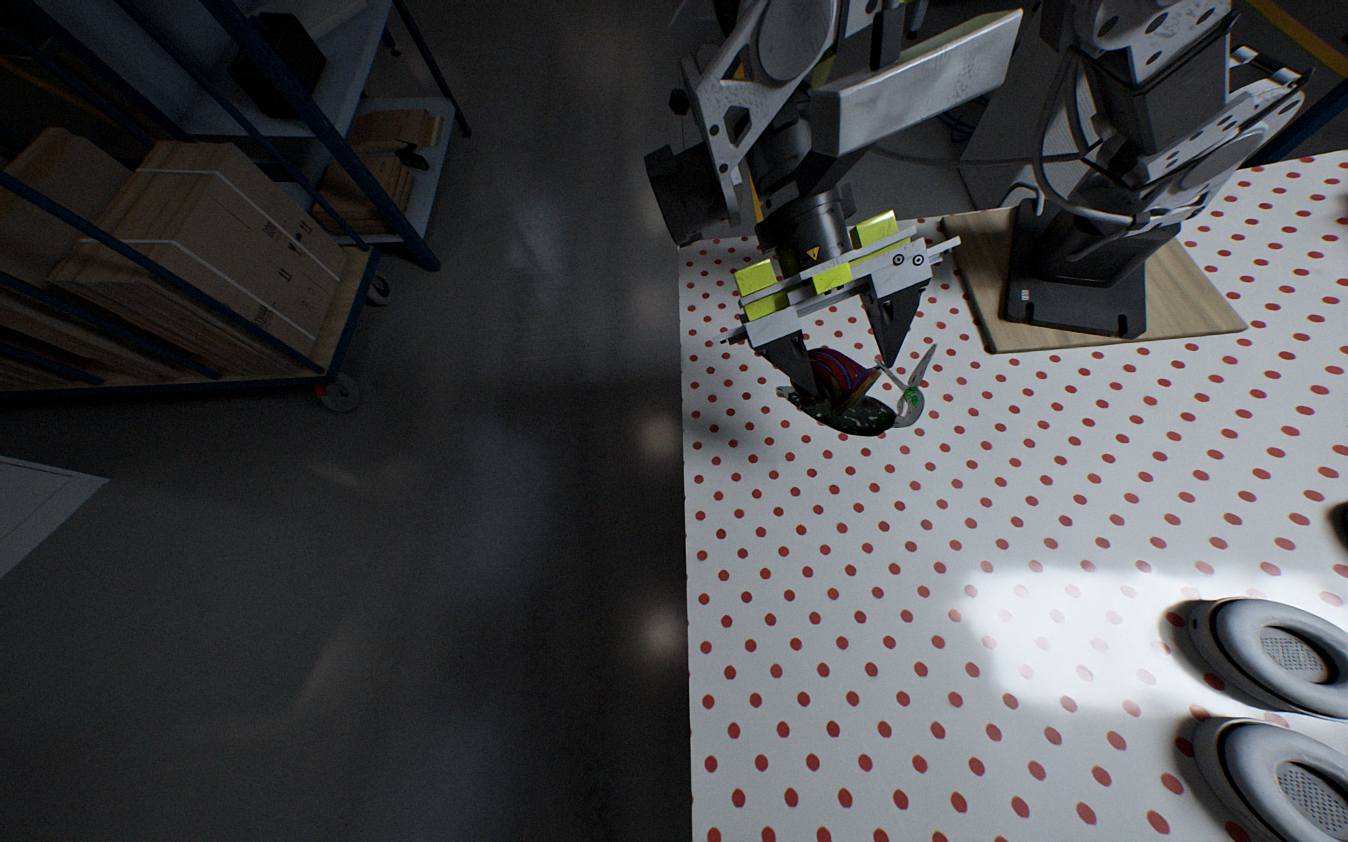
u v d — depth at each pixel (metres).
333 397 1.450
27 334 1.221
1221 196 0.627
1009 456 0.489
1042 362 0.538
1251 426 0.489
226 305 1.211
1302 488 0.460
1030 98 1.499
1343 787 0.351
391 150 1.928
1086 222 0.517
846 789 0.373
